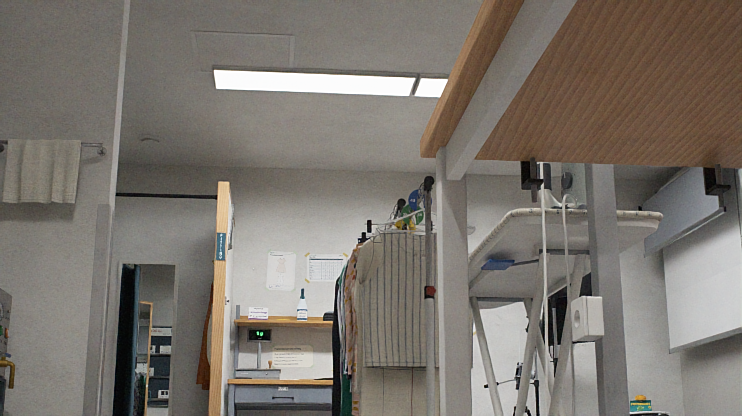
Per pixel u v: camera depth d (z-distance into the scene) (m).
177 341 7.022
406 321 3.920
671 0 1.112
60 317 3.361
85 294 3.391
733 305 6.218
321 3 4.817
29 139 3.515
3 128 3.515
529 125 1.520
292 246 7.294
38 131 3.526
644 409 6.304
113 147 3.542
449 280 1.556
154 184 7.308
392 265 3.977
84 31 3.646
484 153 1.654
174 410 6.893
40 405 3.277
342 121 6.451
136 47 5.313
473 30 1.238
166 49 5.341
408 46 5.308
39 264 3.401
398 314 3.932
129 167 7.322
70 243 3.432
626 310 7.436
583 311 1.949
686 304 6.939
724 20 1.161
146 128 6.578
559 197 7.620
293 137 6.760
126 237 7.181
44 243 3.422
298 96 6.019
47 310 3.362
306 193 7.414
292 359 7.072
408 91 5.859
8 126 3.519
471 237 7.459
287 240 7.302
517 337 7.292
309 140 6.822
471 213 7.510
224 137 6.759
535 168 1.669
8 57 3.588
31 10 3.646
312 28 5.091
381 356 3.876
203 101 6.098
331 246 7.326
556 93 1.390
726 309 6.314
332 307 7.205
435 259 3.996
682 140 1.588
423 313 3.930
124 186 7.280
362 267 4.059
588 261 2.499
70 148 3.430
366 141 6.844
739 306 6.136
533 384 6.888
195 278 7.155
